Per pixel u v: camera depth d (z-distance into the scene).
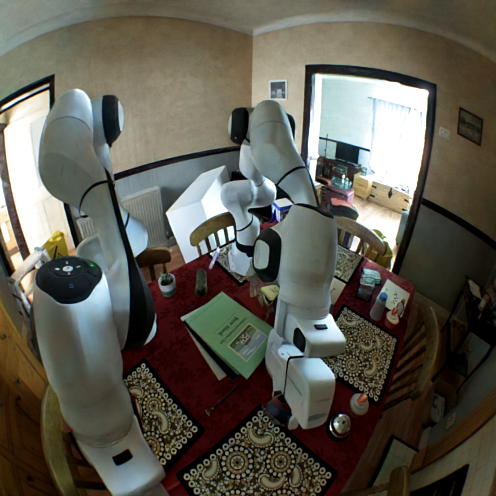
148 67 1.619
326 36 1.639
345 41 1.520
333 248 0.284
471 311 0.797
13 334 0.602
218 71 2.213
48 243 1.894
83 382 0.106
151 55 1.577
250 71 2.538
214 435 0.459
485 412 0.247
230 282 0.983
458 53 0.653
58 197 0.228
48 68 0.839
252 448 0.430
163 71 1.754
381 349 0.652
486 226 0.980
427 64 0.995
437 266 1.538
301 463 0.387
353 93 4.363
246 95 2.663
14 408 0.318
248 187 0.849
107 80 1.375
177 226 1.701
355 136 4.795
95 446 0.105
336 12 1.372
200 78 2.094
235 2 1.467
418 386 0.452
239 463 0.395
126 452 0.119
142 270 2.235
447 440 0.424
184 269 1.049
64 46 0.859
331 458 0.387
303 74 2.054
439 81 0.974
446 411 0.770
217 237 1.340
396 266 1.930
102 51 1.191
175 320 0.787
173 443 0.421
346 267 1.074
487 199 0.918
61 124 0.195
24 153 1.456
